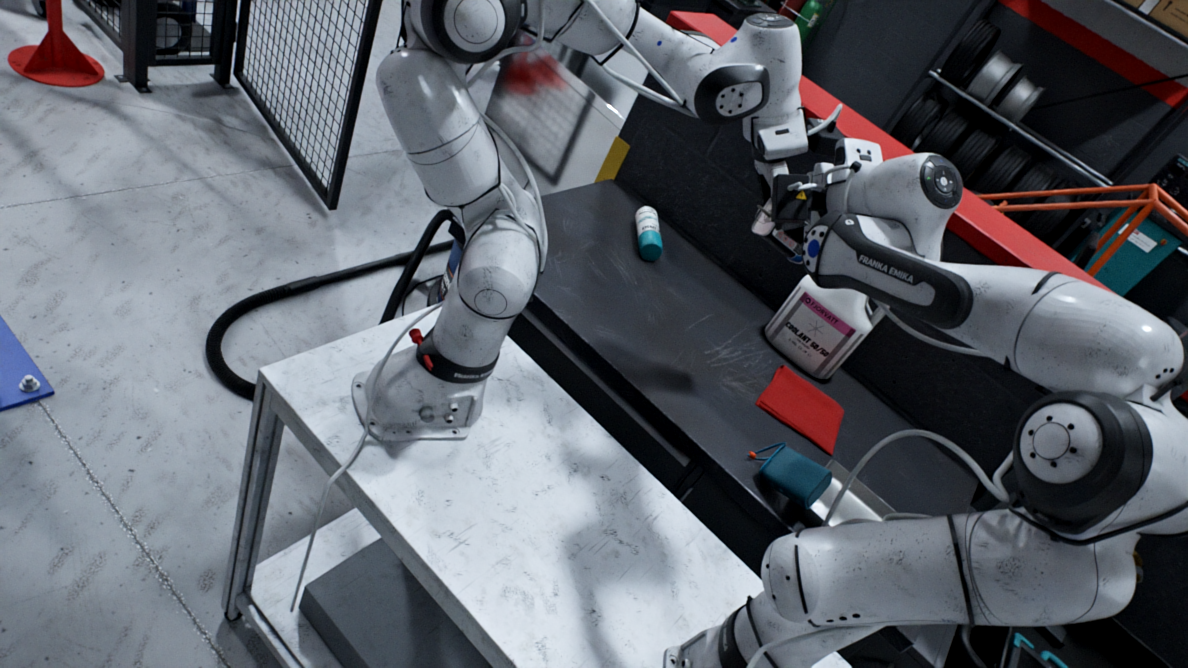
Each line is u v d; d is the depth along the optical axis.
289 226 2.649
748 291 1.828
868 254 0.830
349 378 1.182
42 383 1.812
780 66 1.002
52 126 2.511
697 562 1.206
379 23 4.264
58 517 1.619
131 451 1.800
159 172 2.569
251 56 3.399
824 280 0.896
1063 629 1.503
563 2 0.851
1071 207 3.688
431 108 0.852
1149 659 1.482
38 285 2.030
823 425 1.524
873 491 1.441
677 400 1.392
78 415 1.809
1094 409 0.569
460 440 1.183
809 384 1.599
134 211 2.384
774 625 0.898
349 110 2.471
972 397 1.608
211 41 2.990
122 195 2.414
